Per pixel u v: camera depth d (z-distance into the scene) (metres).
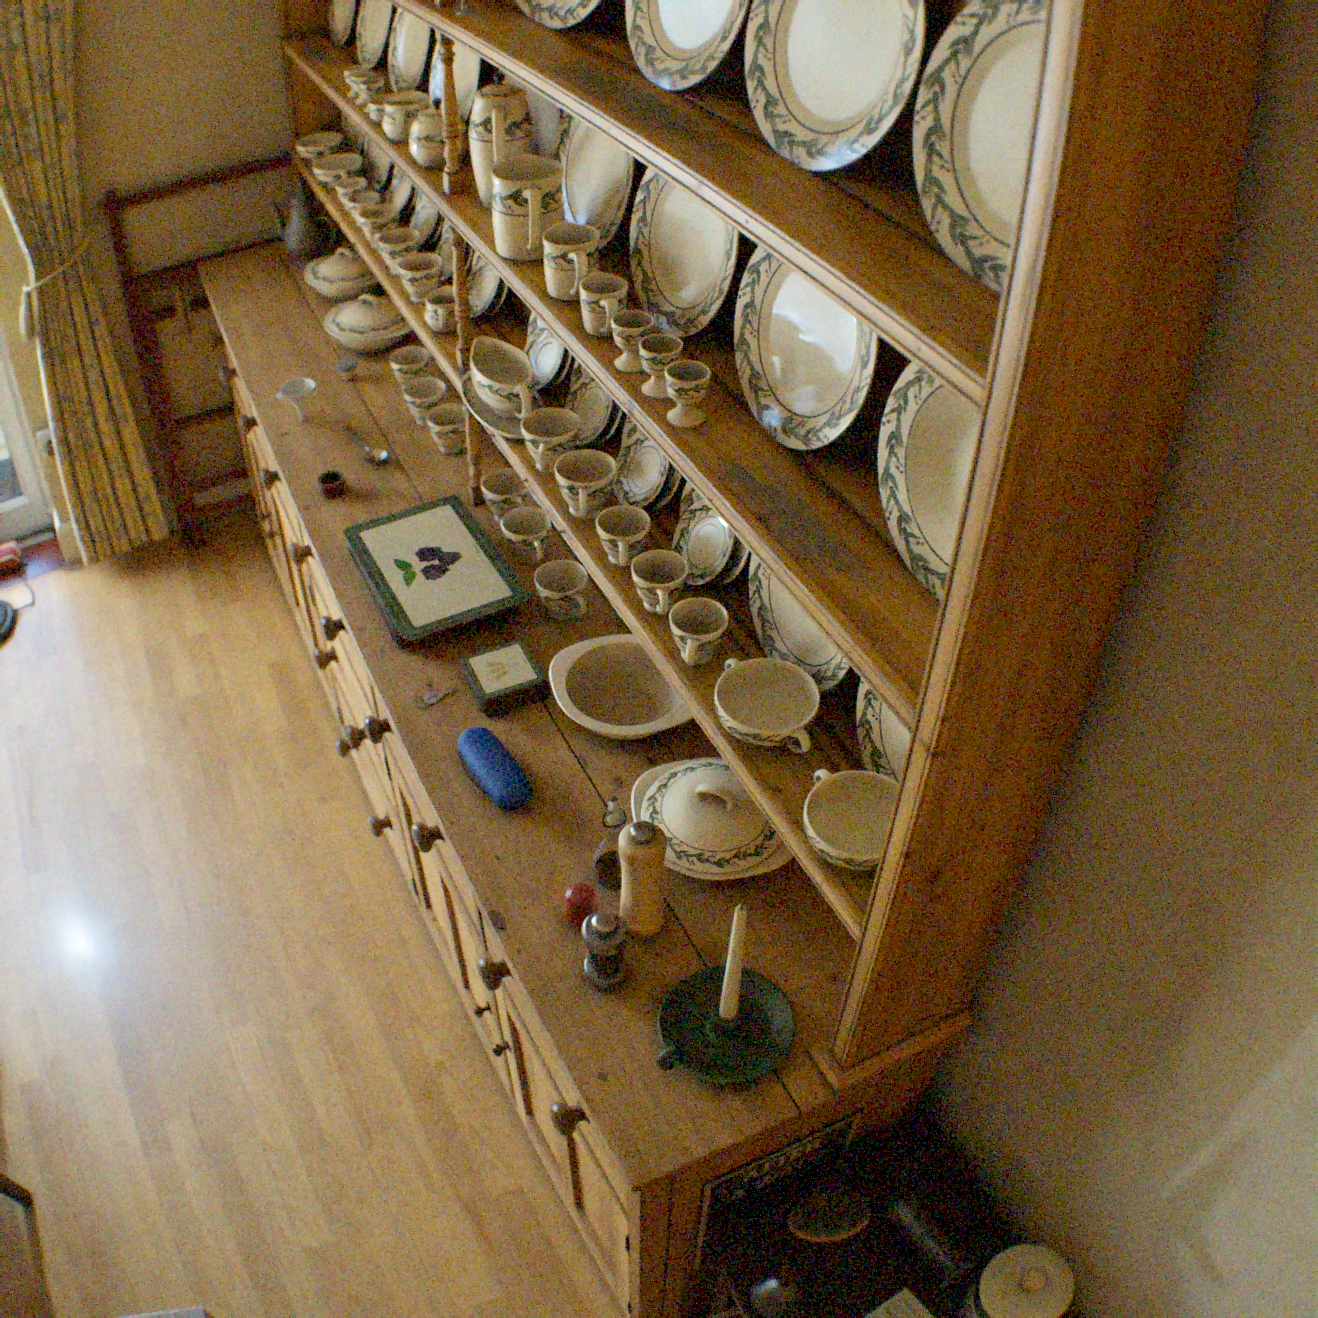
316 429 2.426
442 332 2.130
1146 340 0.794
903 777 1.069
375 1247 2.127
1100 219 0.697
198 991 2.534
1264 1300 1.051
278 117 3.045
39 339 2.973
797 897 1.624
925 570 1.137
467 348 2.010
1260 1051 1.009
